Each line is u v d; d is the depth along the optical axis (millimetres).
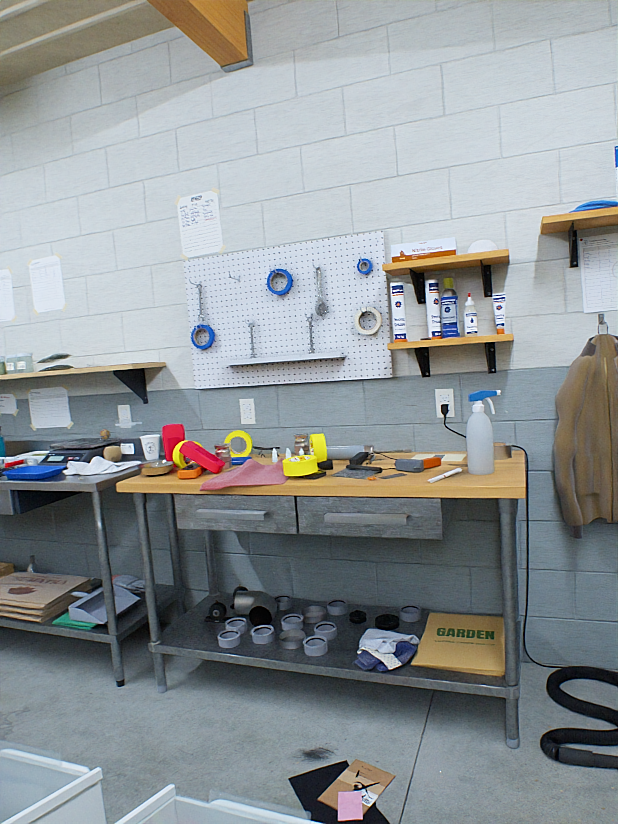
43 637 2891
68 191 2873
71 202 2874
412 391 2378
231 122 2523
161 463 2404
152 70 2631
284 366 2539
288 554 2667
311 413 2547
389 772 1779
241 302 2577
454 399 2322
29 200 2968
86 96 2774
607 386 2002
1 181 3022
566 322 2143
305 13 2351
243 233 2563
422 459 2046
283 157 2457
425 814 1598
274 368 2557
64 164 2864
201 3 2055
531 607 2306
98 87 2744
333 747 1919
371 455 2285
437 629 2201
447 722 2001
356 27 2286
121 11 2400
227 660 2179
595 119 2029
